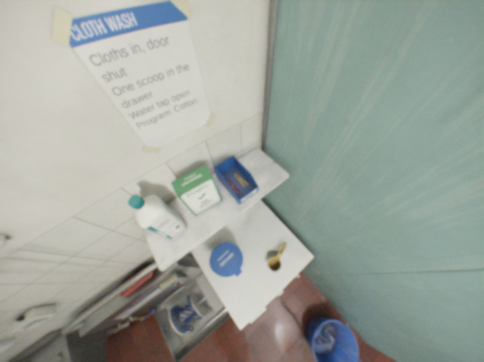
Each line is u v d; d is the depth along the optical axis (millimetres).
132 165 404
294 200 829
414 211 348
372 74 273
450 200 275
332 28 278
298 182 705
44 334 619
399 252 447
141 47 254
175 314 1253
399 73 241
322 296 1491
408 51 216
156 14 235
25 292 414
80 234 426
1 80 174
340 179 495
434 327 475
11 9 146
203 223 563
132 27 228
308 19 300
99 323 674
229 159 631
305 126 490
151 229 410
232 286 852
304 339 1306
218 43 333
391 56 236
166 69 305
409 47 213
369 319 874
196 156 545
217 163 650
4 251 307
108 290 744
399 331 673
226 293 833
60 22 177
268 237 1002
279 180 661
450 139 232
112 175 383
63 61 204
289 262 920
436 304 423
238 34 345
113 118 302
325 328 1331
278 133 622
